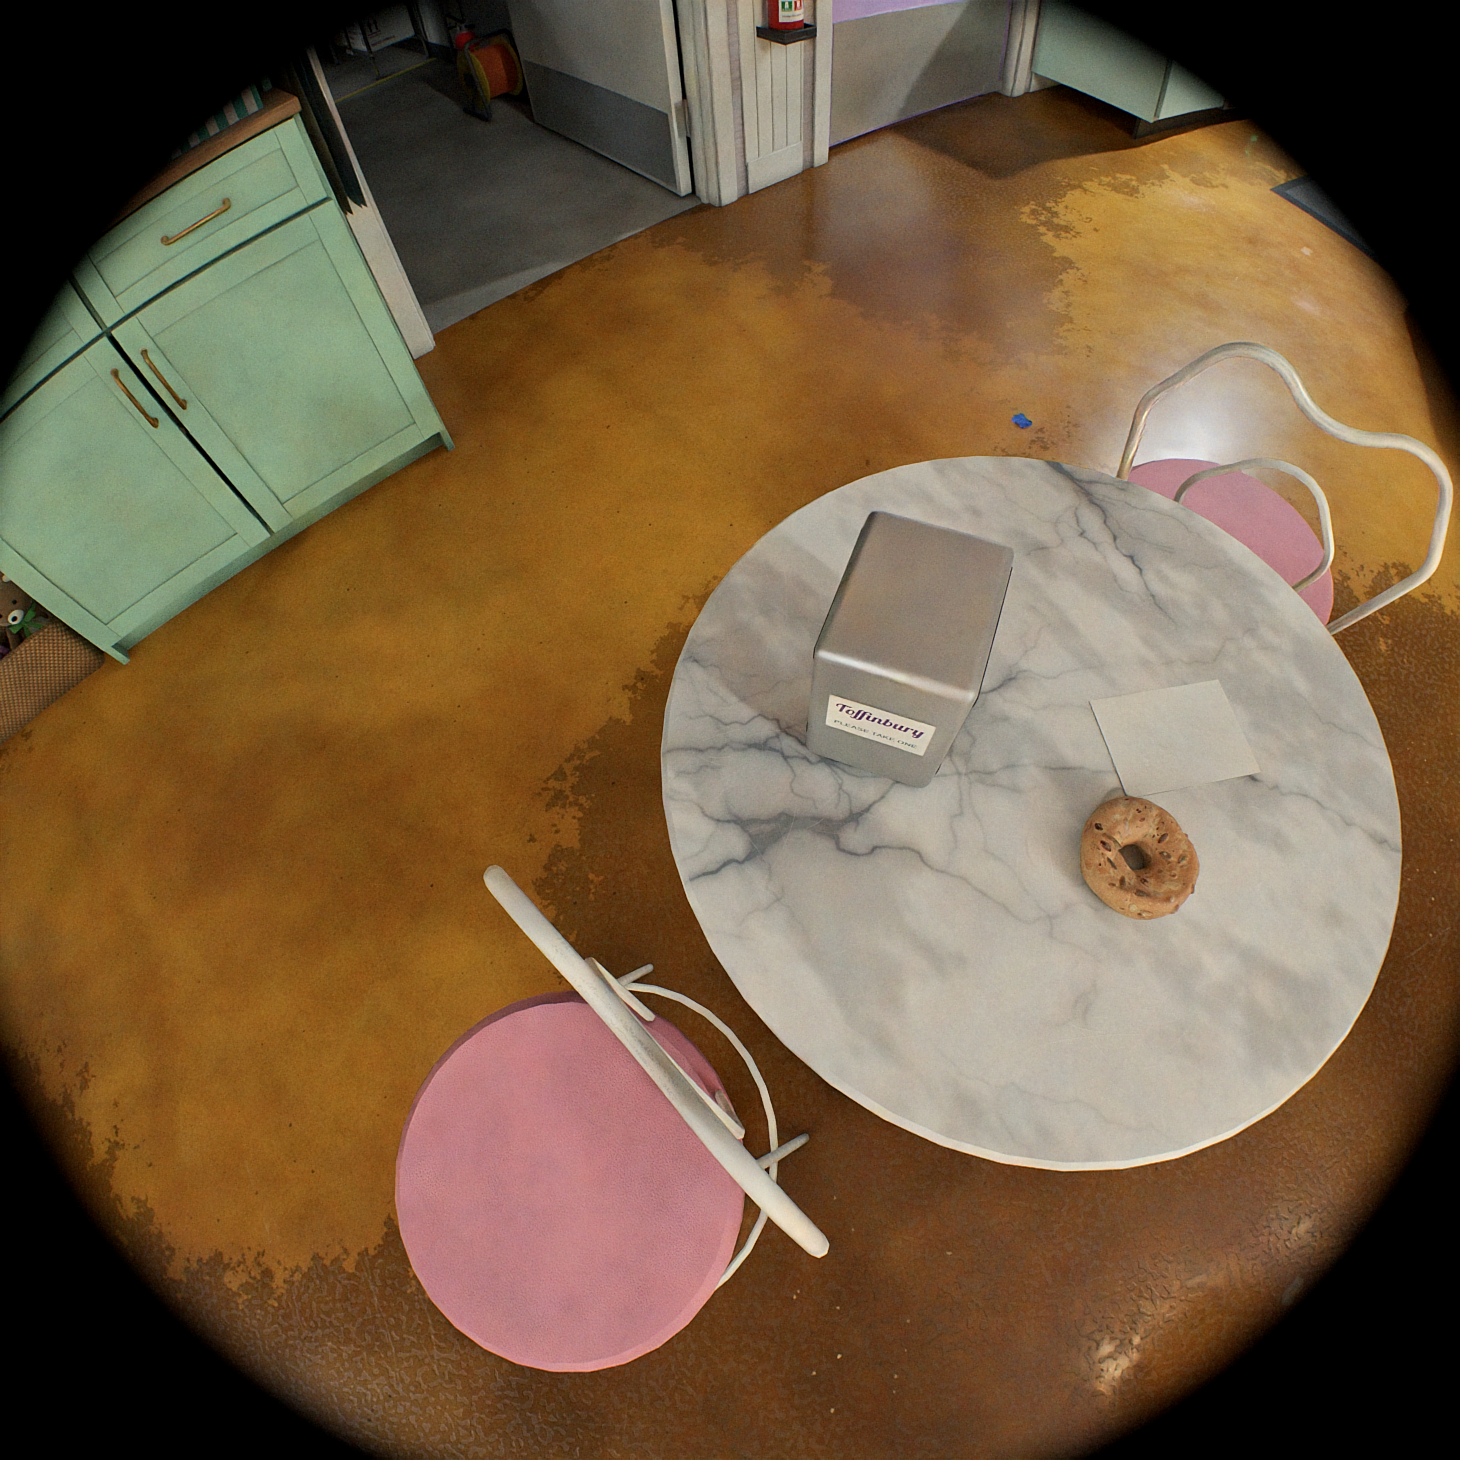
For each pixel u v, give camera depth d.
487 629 1.526
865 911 0.495
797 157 2.252
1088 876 0.480
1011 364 1.799
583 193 2.340
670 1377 0.933
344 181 1.282
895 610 0.423
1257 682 0.551
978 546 0.441
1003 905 0.490
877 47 2.130
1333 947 0.457
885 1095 0.443
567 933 1.233
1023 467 0.664
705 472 1.686
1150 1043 0.443
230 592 1.632
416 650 1.515
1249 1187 0.979
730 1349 0.947
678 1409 0.912
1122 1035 0.447
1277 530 0.941
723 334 1.914
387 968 1.223
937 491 0.657
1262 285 1.948
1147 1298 0.927
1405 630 1.388
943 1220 1.006
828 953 0.484
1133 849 0.500
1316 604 0.885
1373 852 0.483
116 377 1.104
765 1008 0.471
